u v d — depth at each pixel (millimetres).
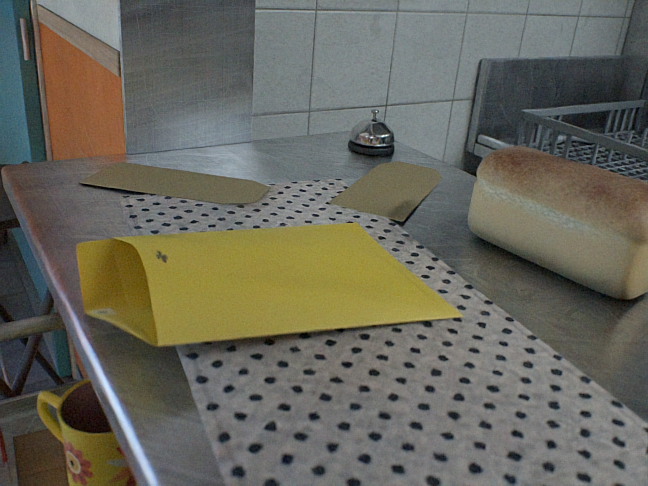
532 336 616
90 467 575
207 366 536
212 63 1042
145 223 785
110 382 515
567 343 617
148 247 605
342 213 861
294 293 591
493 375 554
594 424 504
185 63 1017
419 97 1458
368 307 606
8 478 609
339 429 479
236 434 466
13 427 700
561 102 1684
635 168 1454
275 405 498
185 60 1015
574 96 1703
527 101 1611
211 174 974
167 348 562
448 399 520
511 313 662
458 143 1586
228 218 818
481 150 1557
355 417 492
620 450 479
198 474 434
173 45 995
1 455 662
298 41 1237
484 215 788
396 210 885
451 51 1453
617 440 489
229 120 1100
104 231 766
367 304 609
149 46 976
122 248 673
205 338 521
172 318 528
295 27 1221
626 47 1771
